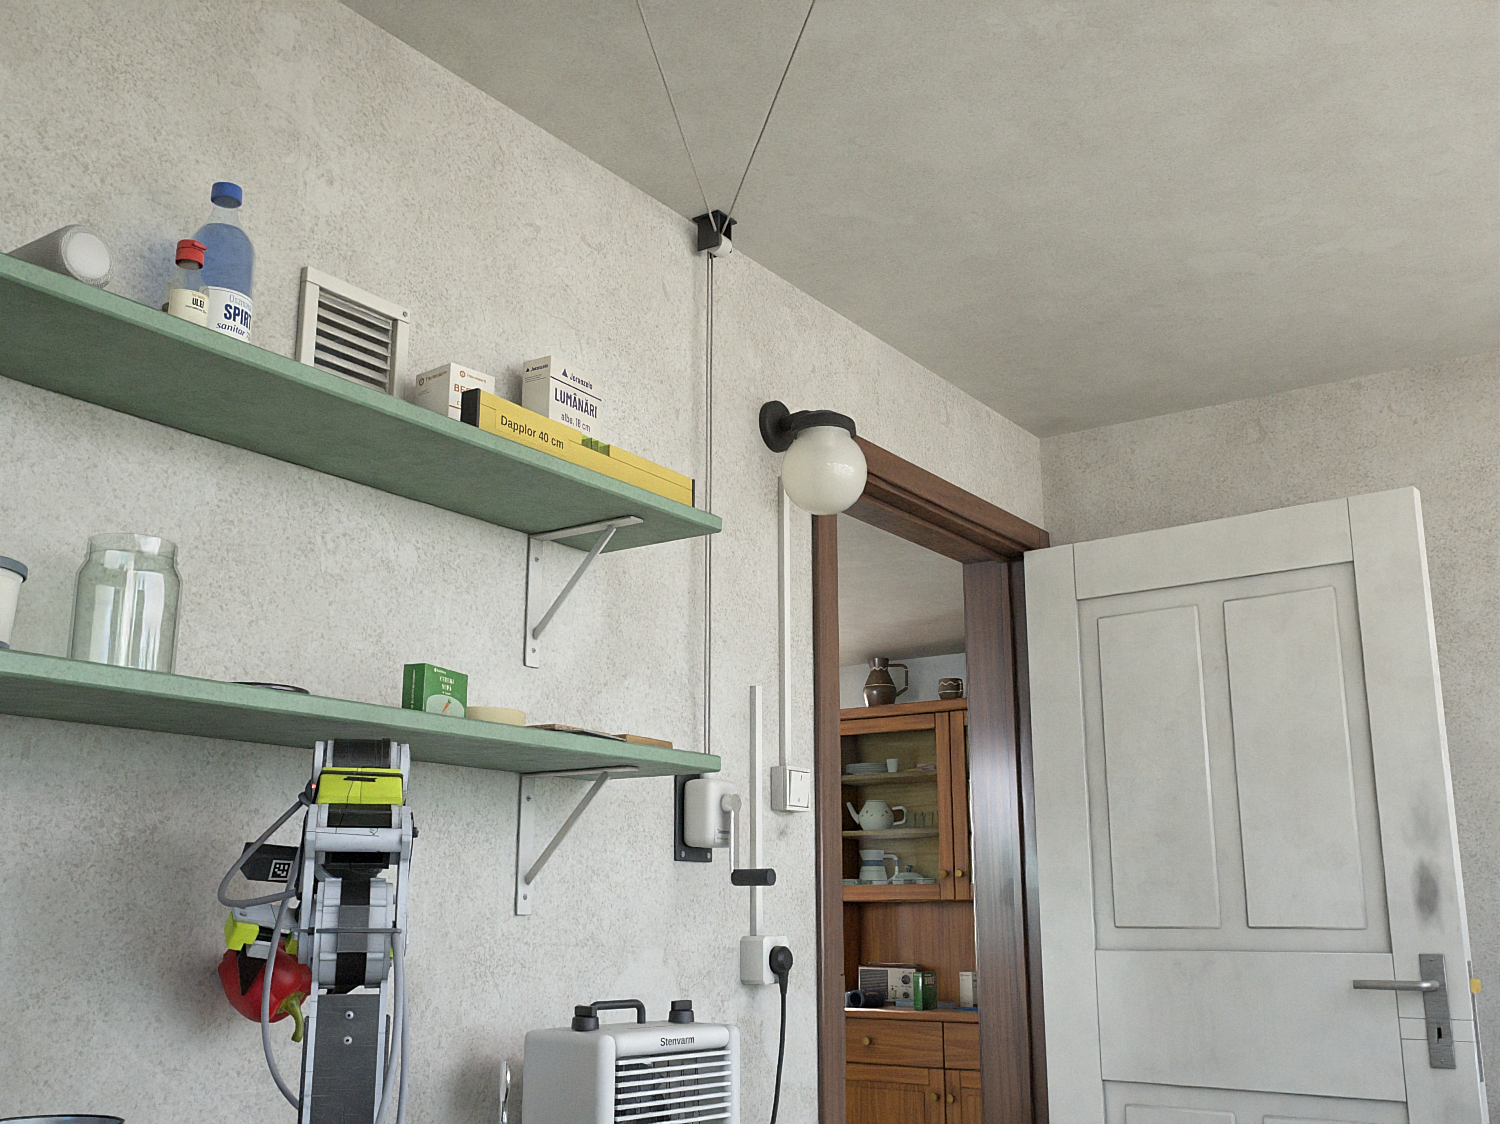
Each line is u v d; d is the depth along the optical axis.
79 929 1.321
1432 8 1.744
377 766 1.289
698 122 1.995
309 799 1.340
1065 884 2.933
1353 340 2.745
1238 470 3.035
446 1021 1.659
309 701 1.302
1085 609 3.025
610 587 1.999
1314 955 2.612
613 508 1.755
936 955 5.440
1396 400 2.881
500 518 1.799
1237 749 2.769
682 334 2.219
